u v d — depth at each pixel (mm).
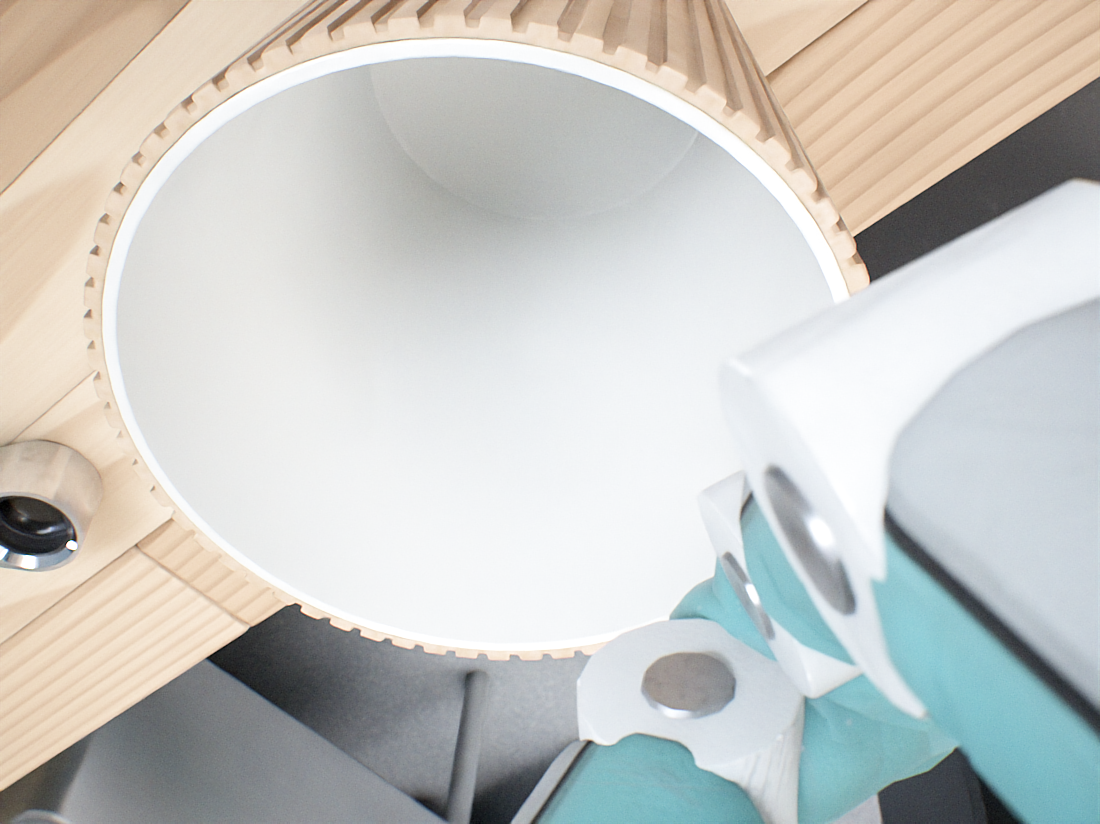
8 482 311
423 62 253
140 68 261
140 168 149
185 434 184
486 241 265
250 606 358
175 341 182
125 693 385
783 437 51
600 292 251
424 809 1359
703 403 212
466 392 233
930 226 879
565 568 204
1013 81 251
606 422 225
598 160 264
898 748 95
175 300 181
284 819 1208
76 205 282
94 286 160
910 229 881
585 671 93
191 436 185
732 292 219
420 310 243
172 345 182
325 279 227
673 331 231
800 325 54
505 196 270
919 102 255
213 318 193
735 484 87
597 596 198
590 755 86
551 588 202
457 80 255
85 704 390
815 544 53
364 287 236
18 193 281
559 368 239
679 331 229
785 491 54
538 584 203
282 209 217
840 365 50
